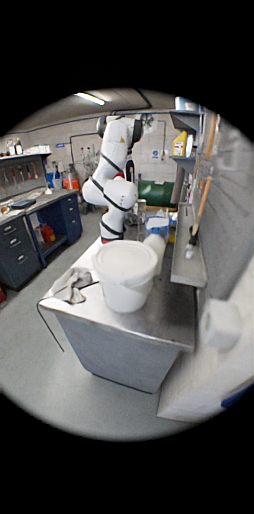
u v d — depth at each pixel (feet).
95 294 2.096
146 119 9.840
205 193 1.709
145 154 11.269
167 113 9.085
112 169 2.010
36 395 3.265
